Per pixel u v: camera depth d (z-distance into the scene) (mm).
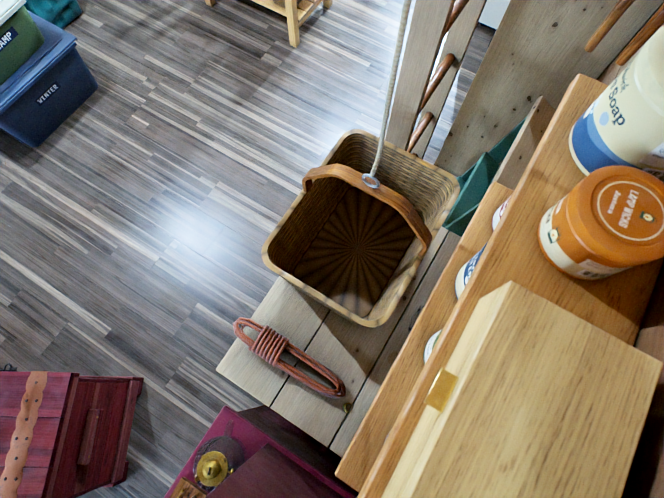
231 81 2278
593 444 295
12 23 1770
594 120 424
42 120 2065
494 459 292
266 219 1979
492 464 290
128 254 1919
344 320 1009
